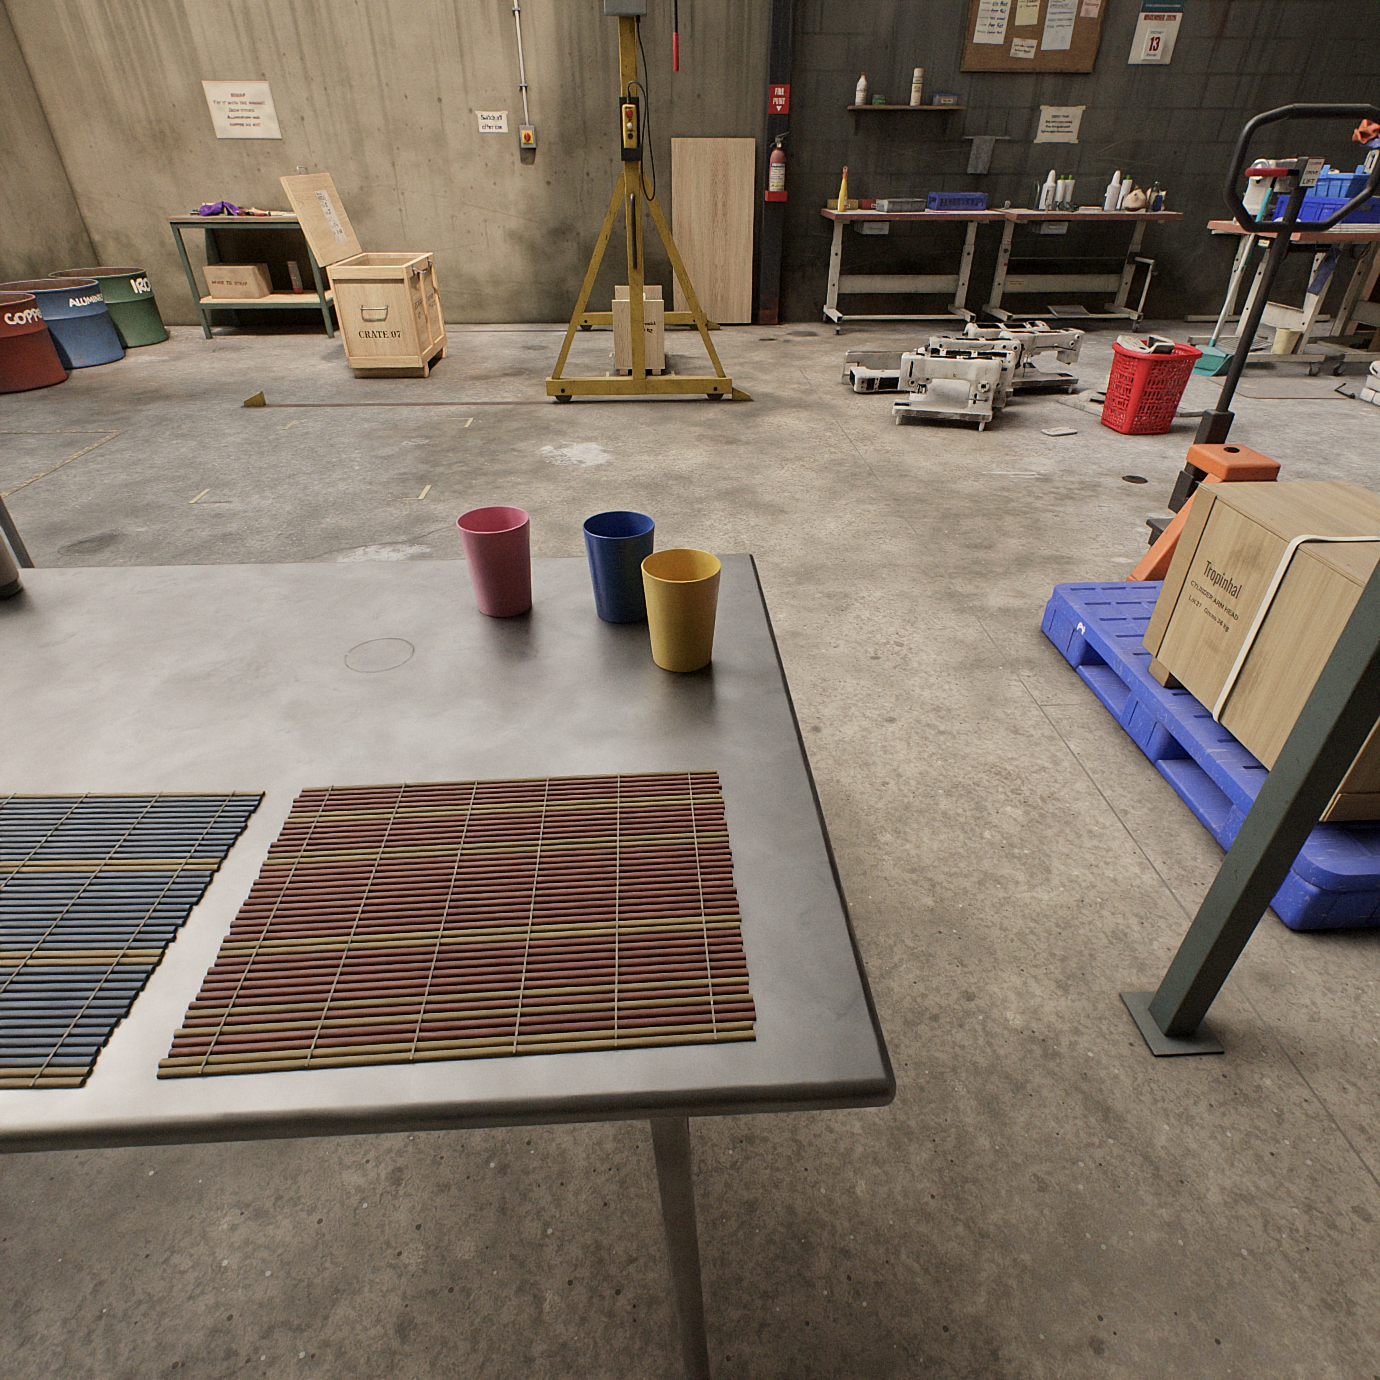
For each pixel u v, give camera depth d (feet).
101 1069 1.449
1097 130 19.312
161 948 1.663
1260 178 15.439
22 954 1.642
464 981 1.593
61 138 18.306
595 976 1.610
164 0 17.102
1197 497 5.466
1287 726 4.757
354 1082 1.430
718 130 18.900
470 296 20.552
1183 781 5.698
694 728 2.306
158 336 18.716
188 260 18.286
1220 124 19.382
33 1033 1.497
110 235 19.393
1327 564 4.441
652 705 2.400
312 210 14.703
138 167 18.682
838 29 17.989
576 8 17.543
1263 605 4.886
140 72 17.738
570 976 1.605
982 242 20.510
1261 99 19.148
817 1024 1.527
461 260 20.094
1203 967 3.823
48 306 15.885
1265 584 4.896
